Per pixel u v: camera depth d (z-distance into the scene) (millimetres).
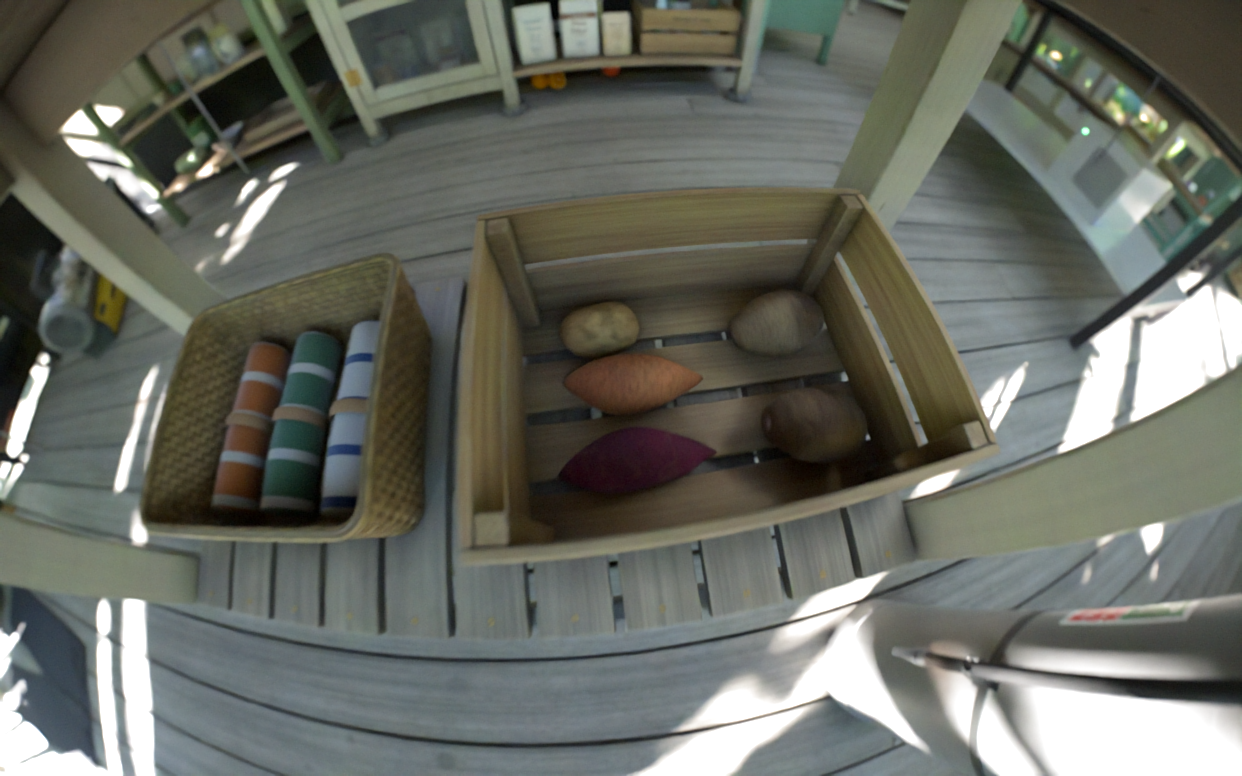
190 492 309
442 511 376
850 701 407
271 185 1142
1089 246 975
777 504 367
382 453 297
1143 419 120
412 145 1150
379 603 332
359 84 957
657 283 456
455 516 374
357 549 353
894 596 526
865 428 344
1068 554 506
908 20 233
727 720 458
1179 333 782
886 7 2783
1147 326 786
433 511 376
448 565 357
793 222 385
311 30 850
